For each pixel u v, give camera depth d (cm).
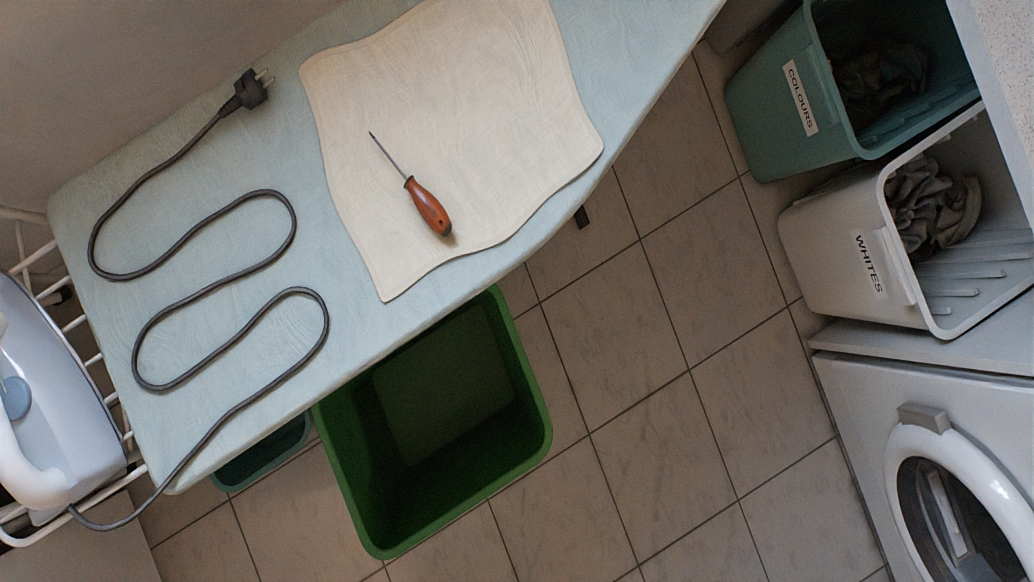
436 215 84.5
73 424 80.7
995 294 130.3
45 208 136.4
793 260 174.8
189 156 86.1
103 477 81.2
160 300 85.7
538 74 87.9
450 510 124.1
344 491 123.2
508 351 144.5
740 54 178.4
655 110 177.3
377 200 86.8
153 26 103.9
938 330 128.0
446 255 86.9
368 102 87.0
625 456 175.6
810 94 137.1
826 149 138.5
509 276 175.1
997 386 113.6
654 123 177.2
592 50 88.3
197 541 171.0
